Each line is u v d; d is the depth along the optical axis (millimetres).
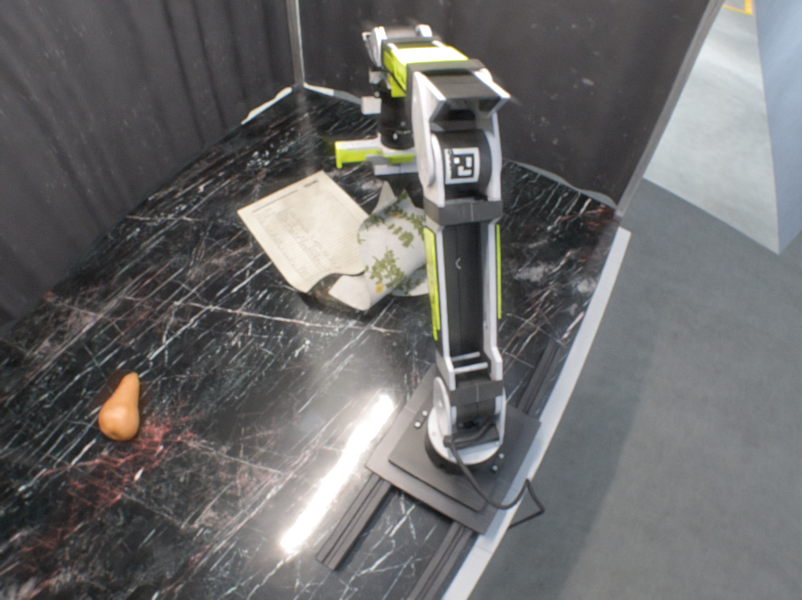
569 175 981
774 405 1470
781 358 1599
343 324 757
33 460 571
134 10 667
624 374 1548
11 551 496
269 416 658
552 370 689
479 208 400
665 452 1374
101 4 603
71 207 754
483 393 478
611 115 817
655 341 1633
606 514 1258
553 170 1005
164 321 742
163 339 722
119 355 697
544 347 747
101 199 812
